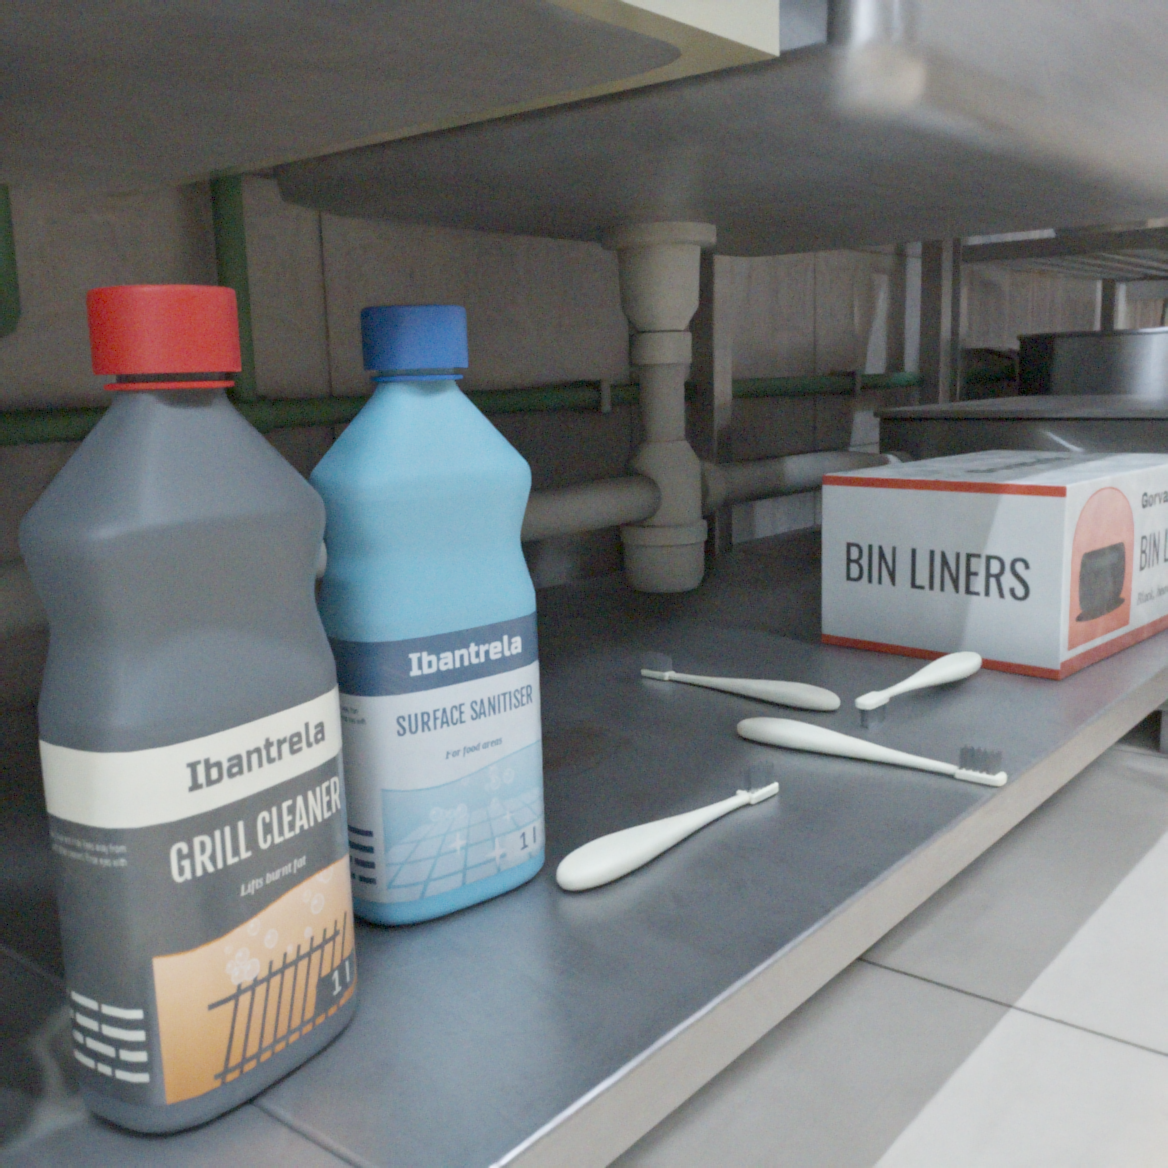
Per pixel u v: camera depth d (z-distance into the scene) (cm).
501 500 50.4
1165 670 89.4
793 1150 66.3
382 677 48.0
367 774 48.8
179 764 35.0
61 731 34.9
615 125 66.5
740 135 64.0
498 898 52.8
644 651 98.4
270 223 103.1
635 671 91.9
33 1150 36.3
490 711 51.0
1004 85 65.5
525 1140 36.1
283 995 38.9
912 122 62.1
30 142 59.2
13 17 39.2
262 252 102.7
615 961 46.8
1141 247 184.9
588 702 83.7
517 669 51.9
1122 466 96.0
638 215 93.8
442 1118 37.2
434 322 48.1
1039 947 88.4
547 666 94.3
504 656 51.3
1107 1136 66.7
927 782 65.7
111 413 35.8
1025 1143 66.3
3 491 87.6
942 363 194.6
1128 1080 71.8
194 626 35.4
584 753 72.5
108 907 35.2
